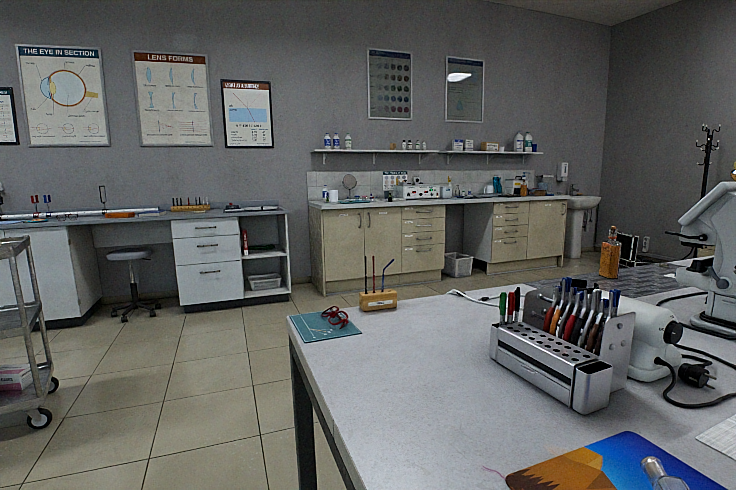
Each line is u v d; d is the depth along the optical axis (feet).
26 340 5.459
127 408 6.359
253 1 11.768
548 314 2.506
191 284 10.629
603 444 1.790
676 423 1.929
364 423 2.013
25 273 9.194
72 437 5.597
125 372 7.566
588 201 16.278
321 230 11.841
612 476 1.592
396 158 14.328
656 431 1.876
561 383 2.124
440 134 14.792
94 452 5.290
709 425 1.899
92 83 10.662
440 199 13.382
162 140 11.546
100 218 9.846
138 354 8.355
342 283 12.607
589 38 16.542
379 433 1.932
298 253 13.643
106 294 11.722
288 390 6.924
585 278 4.673
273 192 12.987
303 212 13.459
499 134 15.726
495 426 1.966
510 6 14.918
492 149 15.089
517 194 14.285
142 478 4.835
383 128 13.955
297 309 11.171
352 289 12.767
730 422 1.903
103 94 10.788
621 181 17.155
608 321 2.094
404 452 1.793
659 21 14.905
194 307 10.976
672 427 1.900
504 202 14.064
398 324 3.351
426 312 3.631
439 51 14.202
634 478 1.574
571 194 17.223
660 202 15.605
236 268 10.986
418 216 12.925
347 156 13.667
